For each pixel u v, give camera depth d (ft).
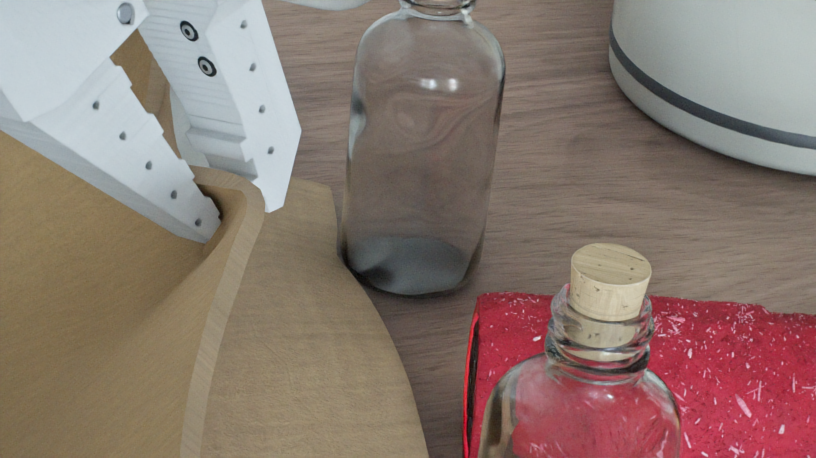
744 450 1.518
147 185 1.349
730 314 1.564
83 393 1.237
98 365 1.286
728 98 2.033
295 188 1.890
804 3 1.947
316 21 2.283
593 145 2.079
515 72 2.212
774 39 1.978
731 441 1.516
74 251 1.542
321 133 2.050
